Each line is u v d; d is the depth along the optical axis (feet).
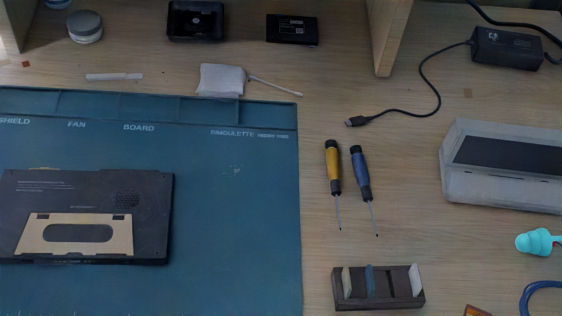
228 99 2.468
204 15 2.750
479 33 2.754
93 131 2.321
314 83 2.595
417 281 1.950
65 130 2.311
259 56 2.661
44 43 2.584
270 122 2.432
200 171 2.257
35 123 2.318
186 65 2.586
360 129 2.464
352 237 2.157
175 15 2.757
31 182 2.103
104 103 2.409
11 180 2.100
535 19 3.003
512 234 2.230
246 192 2.221
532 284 2.078
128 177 2.153
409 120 2.519
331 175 2.265
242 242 2.096
